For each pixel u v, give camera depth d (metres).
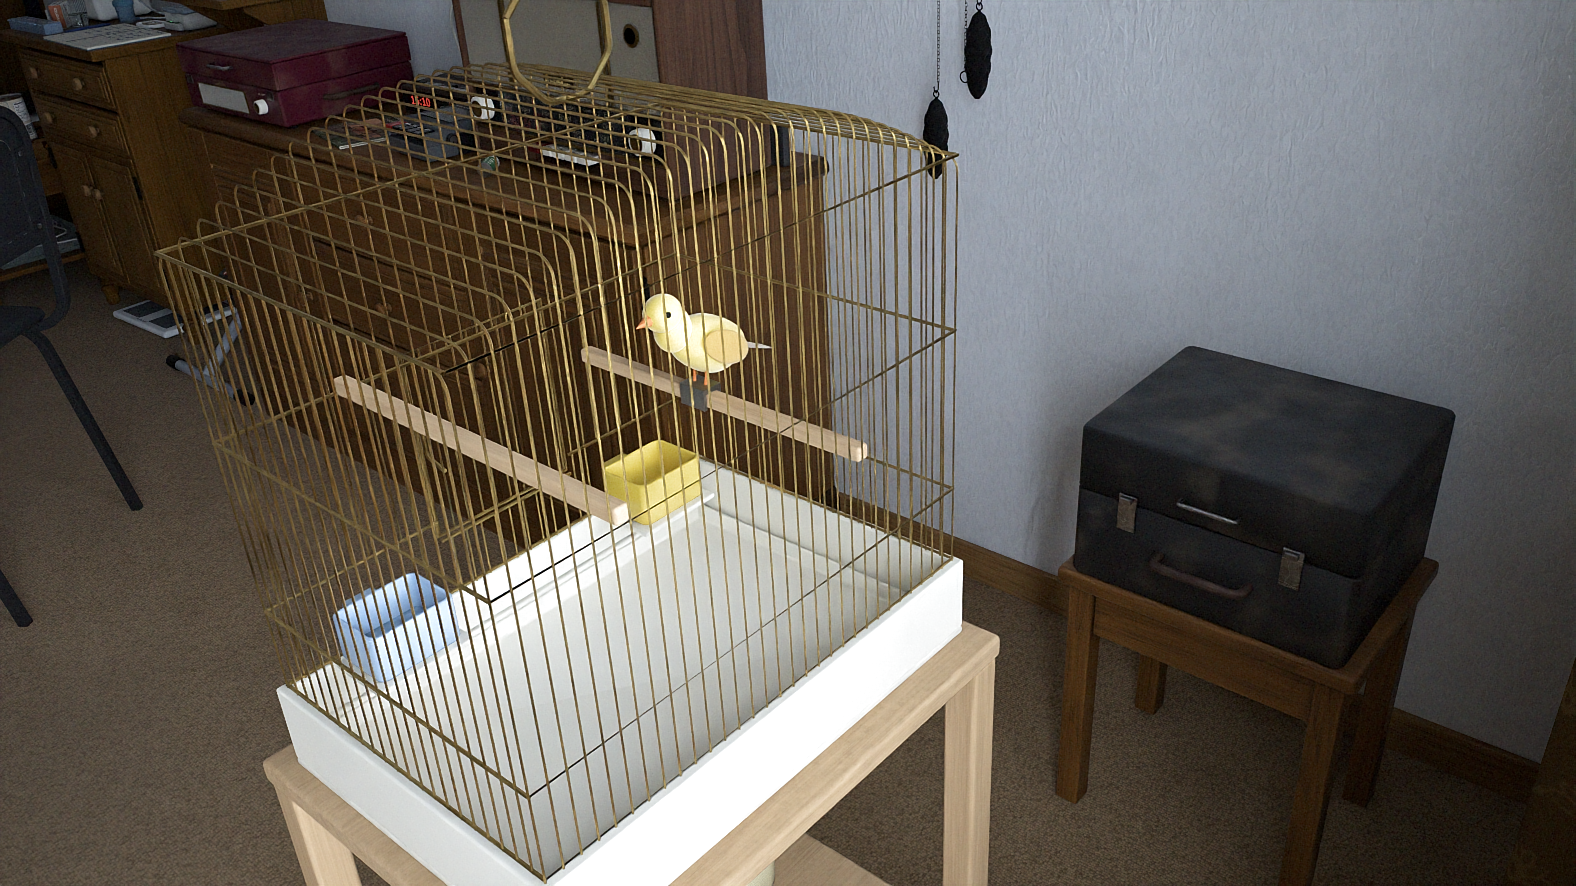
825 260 2.219
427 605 0.827
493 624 0.555
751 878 0.724
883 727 0.812
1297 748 1.873
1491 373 1.569
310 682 0.748
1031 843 1.736
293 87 2.453
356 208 2.353
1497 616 1.686
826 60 2.066
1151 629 1.588
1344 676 1.409
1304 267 1.673
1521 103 1.432
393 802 0.717
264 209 2.586
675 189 1.904
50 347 2.500
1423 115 1.505
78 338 3.539
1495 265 1.517
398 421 0.706
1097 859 1.705
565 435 2.167
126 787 1.923
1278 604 1.429
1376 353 1.655
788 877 1.103
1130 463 1.487
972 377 2.126
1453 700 1.776
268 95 2.446
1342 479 1.374
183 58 2.618
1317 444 1.445
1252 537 1.417
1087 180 1.836
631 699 0.833
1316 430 1.474
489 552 2.456
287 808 0.822
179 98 3.223
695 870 0.715
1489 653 1.714
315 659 2.182
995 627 2.167
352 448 2.802
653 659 0.869
